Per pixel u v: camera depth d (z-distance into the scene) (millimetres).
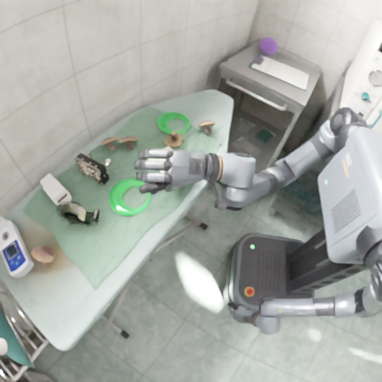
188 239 1367
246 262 1081
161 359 906
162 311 1074
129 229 488
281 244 1169
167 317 1058
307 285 859
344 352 984
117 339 928
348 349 996
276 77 1073
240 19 1147
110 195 523
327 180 597
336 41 1117
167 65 849
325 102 1406
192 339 1002
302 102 971
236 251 1123
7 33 287
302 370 921
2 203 460
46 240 427
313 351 999
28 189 537
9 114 390
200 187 593
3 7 243
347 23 1011
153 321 1031
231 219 1500
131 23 574
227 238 1411
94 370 783
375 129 793
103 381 754
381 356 933
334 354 980
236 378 883
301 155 716
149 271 1202
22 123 435
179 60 899
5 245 366
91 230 468
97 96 625
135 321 1012
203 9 821
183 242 1349
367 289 447
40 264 390
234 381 871
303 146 720
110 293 394
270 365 942
